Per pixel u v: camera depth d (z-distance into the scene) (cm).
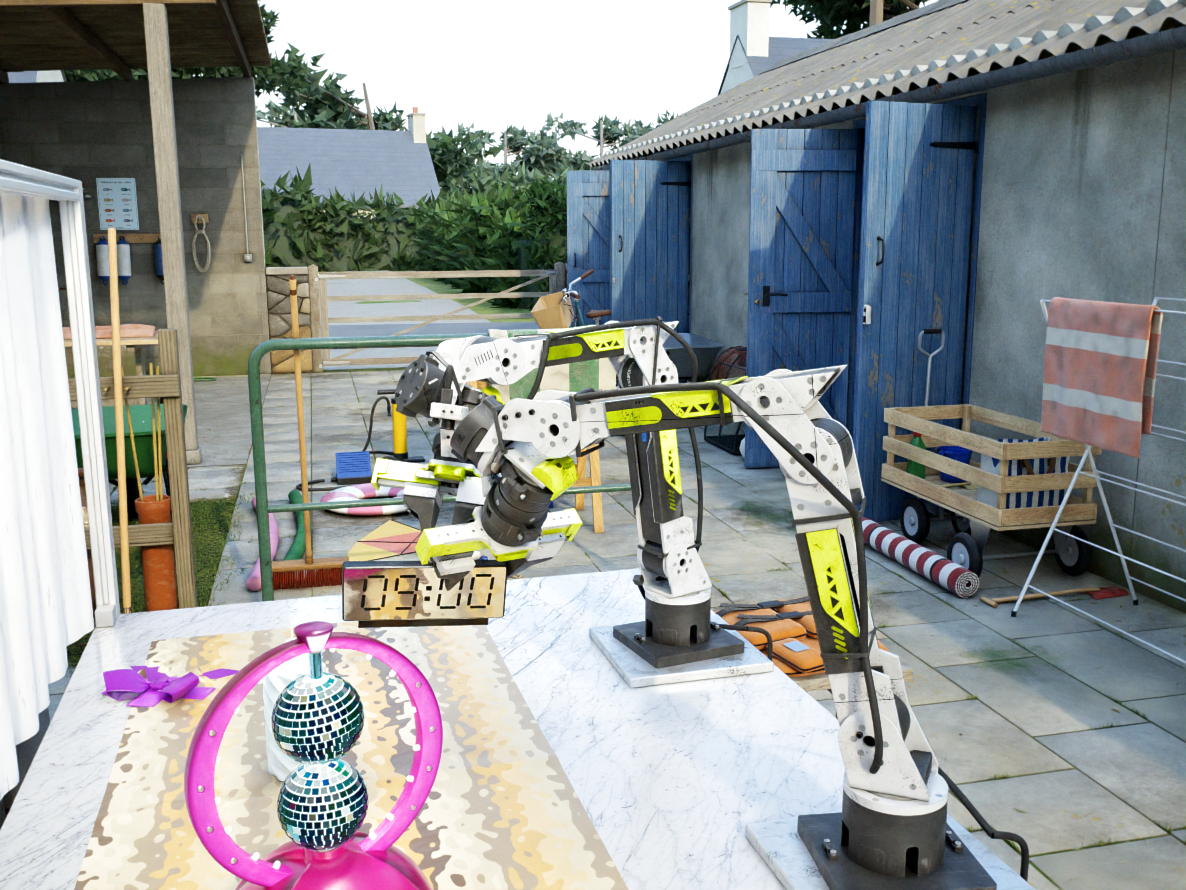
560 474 110.7
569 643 166.5
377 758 130.1
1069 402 387.0
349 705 92.6
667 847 111.2
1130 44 405.1
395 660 96.6
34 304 153.5
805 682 248.5
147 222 1117.2
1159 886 249.6
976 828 274.4
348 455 671.4
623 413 104.7
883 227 529.8
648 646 157.1
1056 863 258.9
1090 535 477.4
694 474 676.2
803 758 129.8
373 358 1199.9
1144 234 437.5
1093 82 461.3
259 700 146.5
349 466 663.1
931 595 450.9
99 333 749.1
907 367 549.8
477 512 118.4
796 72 1003.5
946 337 556.4
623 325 141.8
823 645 101.1
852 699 101.3
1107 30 429.5
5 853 110.7
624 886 104.4
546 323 867.3
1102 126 457.5
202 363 1154.1
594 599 186.4
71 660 385.8
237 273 1146.4
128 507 566.5
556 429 109.4
